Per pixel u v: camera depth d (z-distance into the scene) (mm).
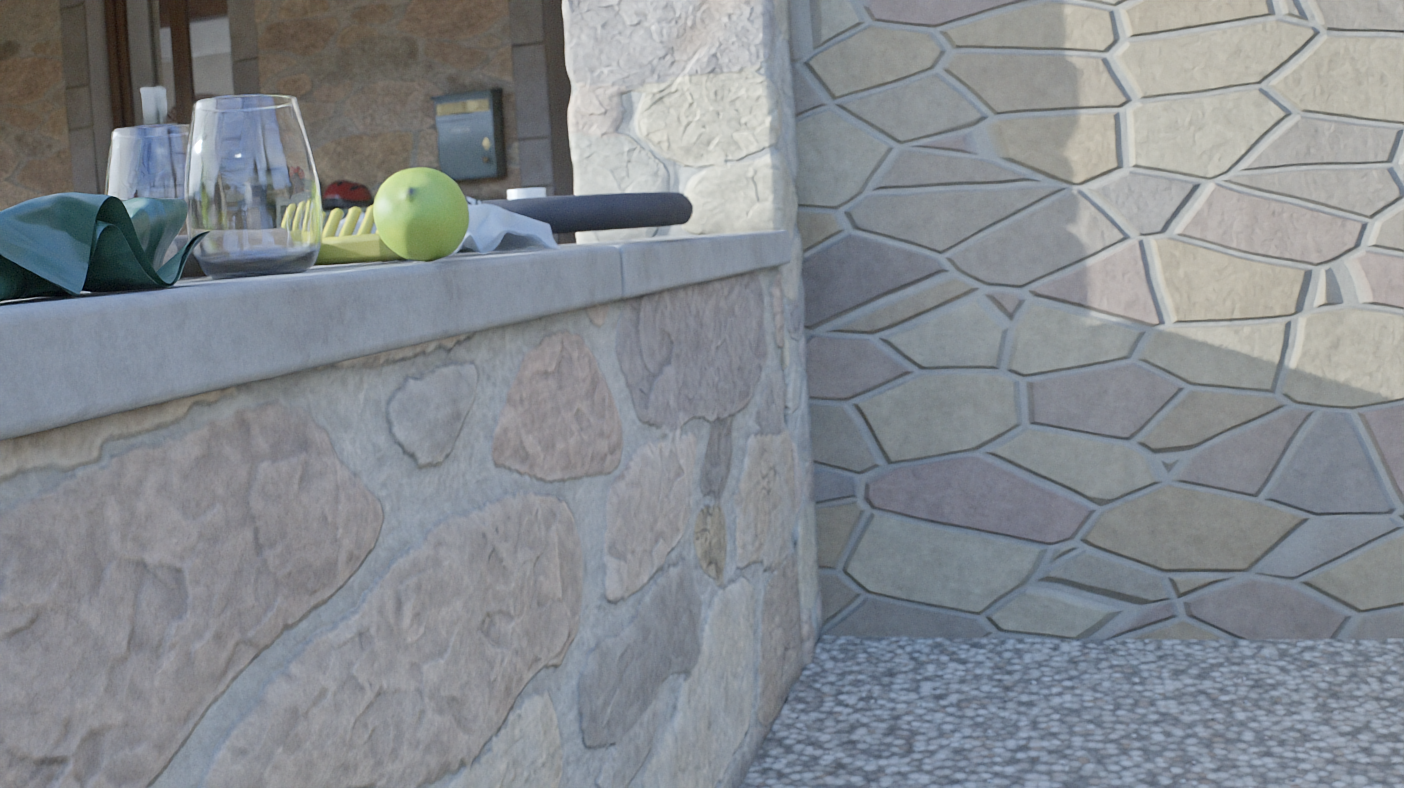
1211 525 2108
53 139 6127
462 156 5451
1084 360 2122
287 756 697
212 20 14807
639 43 2065
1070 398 2137
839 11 2138
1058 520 2172
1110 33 2035
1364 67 1943
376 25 5595
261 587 688
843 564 2278
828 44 2150
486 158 5394
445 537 899
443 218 862
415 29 5545
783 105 2120
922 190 2148
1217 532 2108
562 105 5600
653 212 1341
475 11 5464
